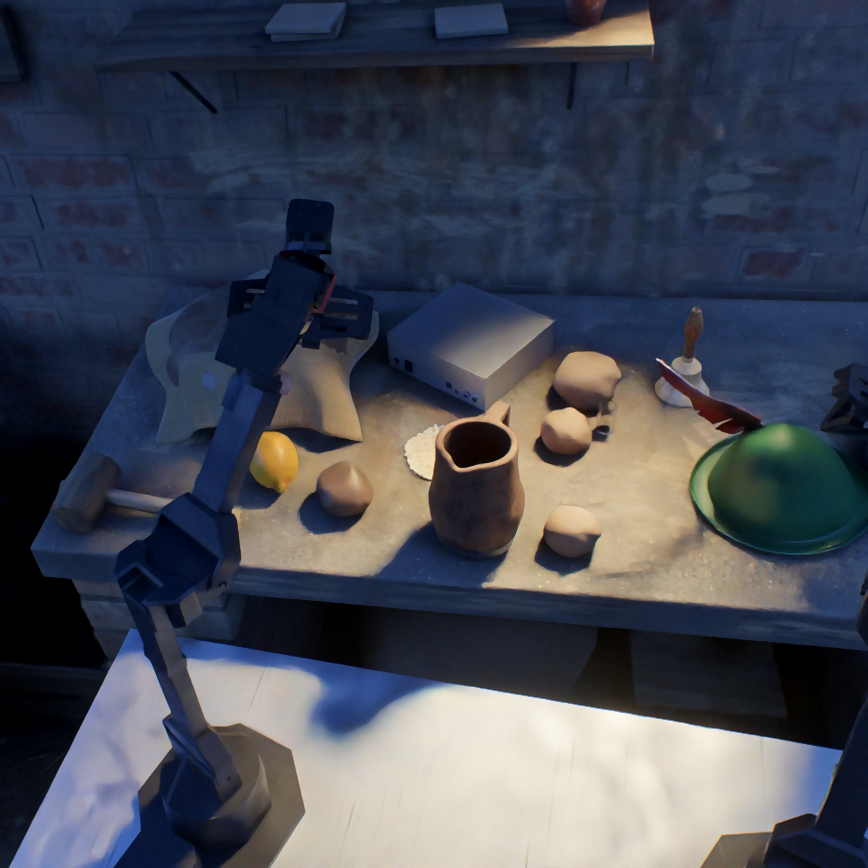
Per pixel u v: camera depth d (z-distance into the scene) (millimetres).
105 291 1973
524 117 1564
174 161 1735
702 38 1429
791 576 1236
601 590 1248
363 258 1806
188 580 912
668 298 1711
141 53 1413
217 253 1859
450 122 1589
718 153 1546
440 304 1642
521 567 1289
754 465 1248
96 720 1320
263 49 1378
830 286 1672
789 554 1251
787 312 1648
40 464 2393
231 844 1158
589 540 1267
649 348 1611
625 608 1249
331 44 1367
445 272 1796
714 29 1422
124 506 1409
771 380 1521
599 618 1272
